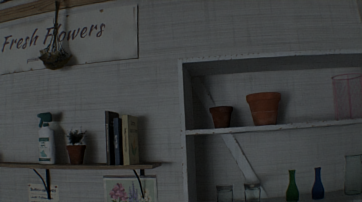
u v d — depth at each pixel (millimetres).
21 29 1874
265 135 1609
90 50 1781
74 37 1806
